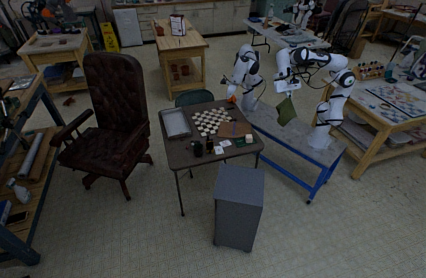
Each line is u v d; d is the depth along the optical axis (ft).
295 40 11.767
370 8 17.014
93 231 6.485
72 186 7.690
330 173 7.212
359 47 15.429
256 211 4.586
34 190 6.611
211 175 8.027
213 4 17.884
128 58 6.185
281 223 6.645
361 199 7.252
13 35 15.509
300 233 6.414
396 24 17.986
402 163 8.422
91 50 13.497
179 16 10.607
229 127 6.347
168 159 5.450
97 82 6.775
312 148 6.406
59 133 6.412
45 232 6.469
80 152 6.621
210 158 5.467
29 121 10.514
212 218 6.775
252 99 7.723
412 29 17.192
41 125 10.278
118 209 7.018
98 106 7.224
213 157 5.492
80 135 7.128
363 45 15.453
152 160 8.593
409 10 16.848
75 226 6.602
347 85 5.007
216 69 14.738
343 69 5.033
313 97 12.028
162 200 7.256
